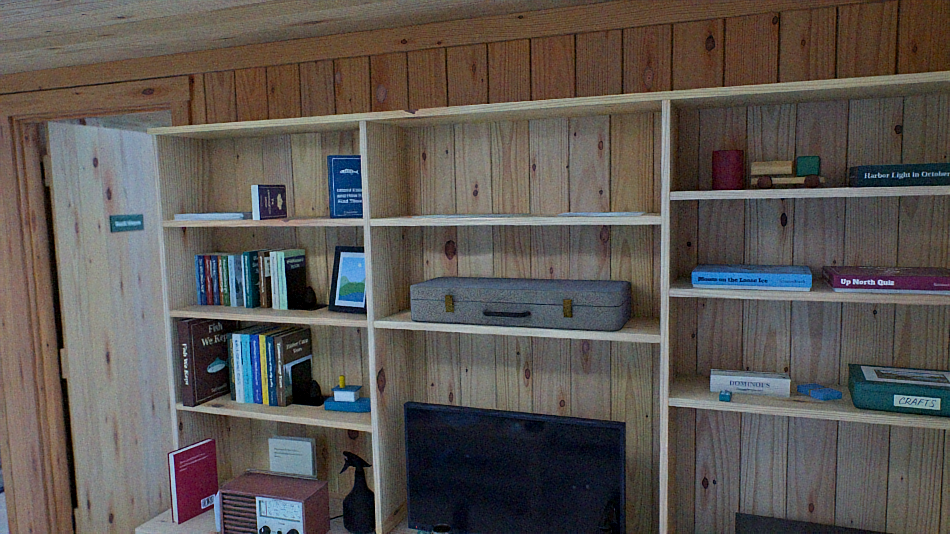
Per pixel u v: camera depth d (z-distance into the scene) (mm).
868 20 1732
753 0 1802
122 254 3355
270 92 2387
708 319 1938
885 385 1599
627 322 1924
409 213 2235
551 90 2037
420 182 2212
